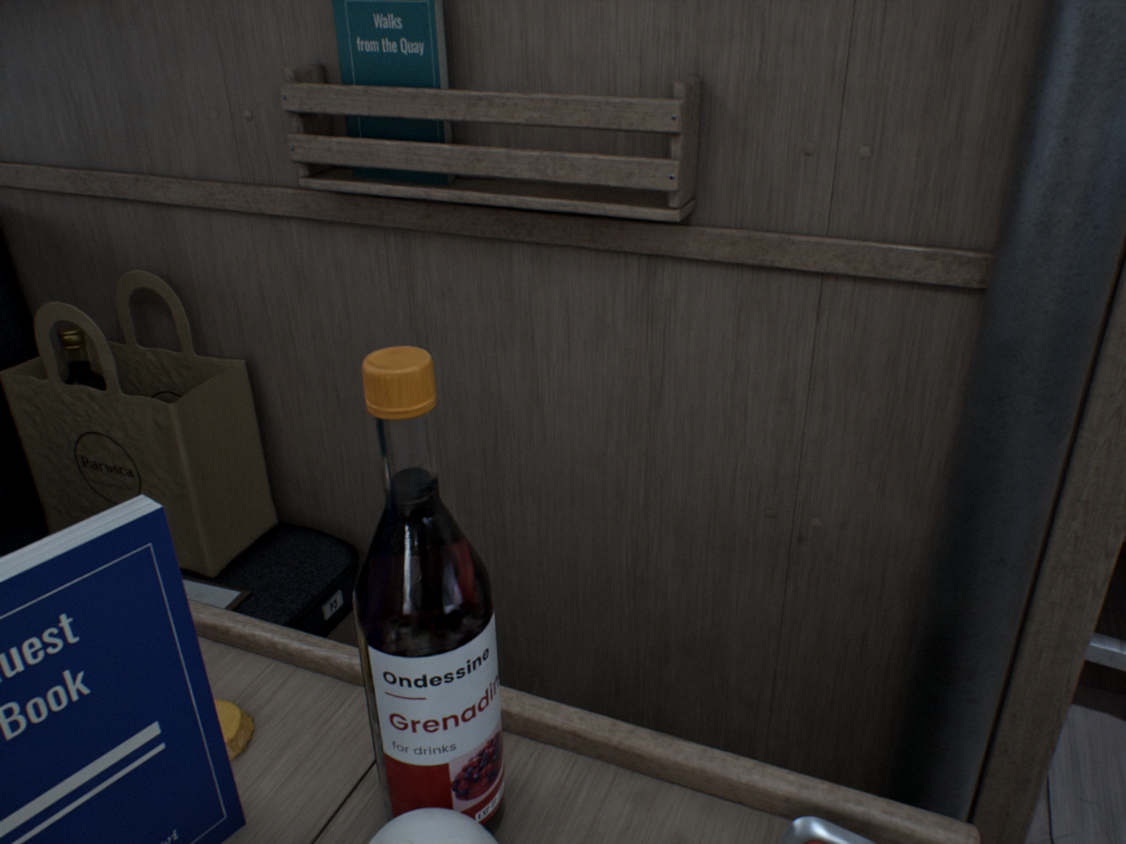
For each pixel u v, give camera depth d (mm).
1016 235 718
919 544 975
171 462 1152
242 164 1103
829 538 1014
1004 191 798
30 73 1170
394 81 942
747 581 1082
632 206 876
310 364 1201
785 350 939
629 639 1194
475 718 482
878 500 972
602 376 1037
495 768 514
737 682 1155
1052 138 673
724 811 553
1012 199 718
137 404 1128
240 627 685
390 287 1097
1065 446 786
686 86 812
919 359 890
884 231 851
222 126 1090
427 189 953
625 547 1131
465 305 1067
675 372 999
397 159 940
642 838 536
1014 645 984
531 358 1063
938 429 913
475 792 503
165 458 1154
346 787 572
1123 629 1781
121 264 1256
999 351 756
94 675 441
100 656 441
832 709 1116
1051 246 699
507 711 605
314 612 1205
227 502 1230
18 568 402
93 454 1201
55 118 1187
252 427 1249
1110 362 813
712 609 1120
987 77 766
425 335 1108
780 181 868
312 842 538
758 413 982
